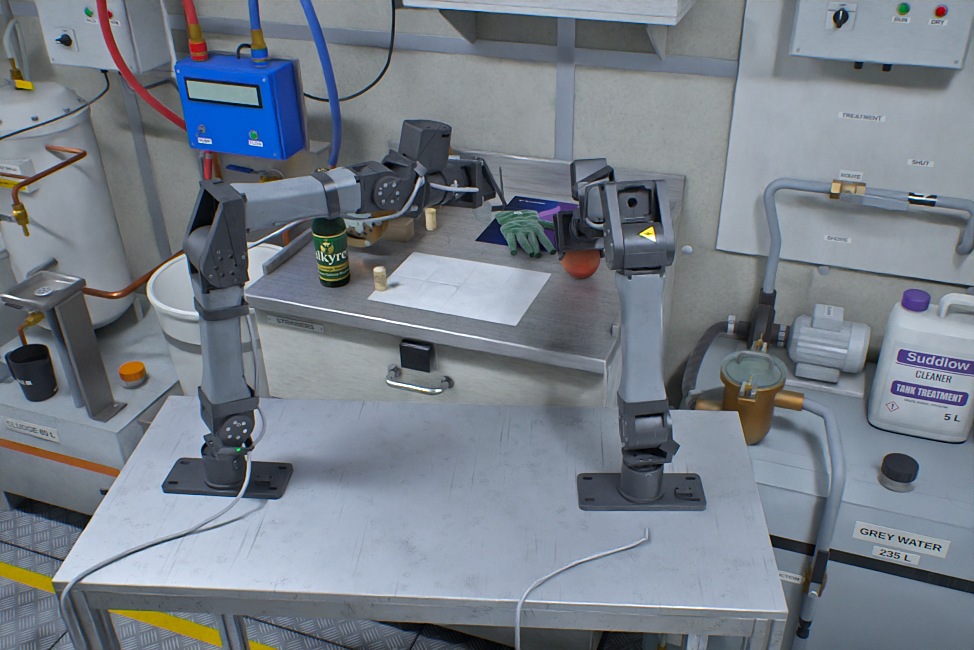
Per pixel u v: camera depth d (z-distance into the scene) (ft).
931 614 5.788
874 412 6.125
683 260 7.028
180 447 4.952
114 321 8.659
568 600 4.019
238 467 4.605
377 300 5.711
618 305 5.629
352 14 6.947
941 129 5.880
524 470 4.757
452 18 6.256
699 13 6.083
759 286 6.920
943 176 6.020
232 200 3.917
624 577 4.128
